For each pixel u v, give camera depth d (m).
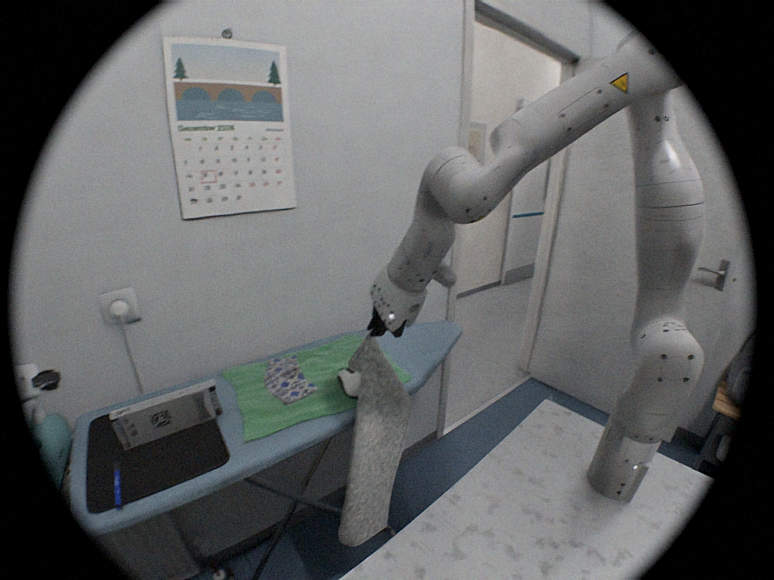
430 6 0.970
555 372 2.154
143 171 0.684
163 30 0.602
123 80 0.595
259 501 1.185
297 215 0.944
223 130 0.752
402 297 0.532
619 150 1.542
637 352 0.462
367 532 0.828
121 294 0.722
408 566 0.446
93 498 0.480
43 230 0.589
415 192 1.180
